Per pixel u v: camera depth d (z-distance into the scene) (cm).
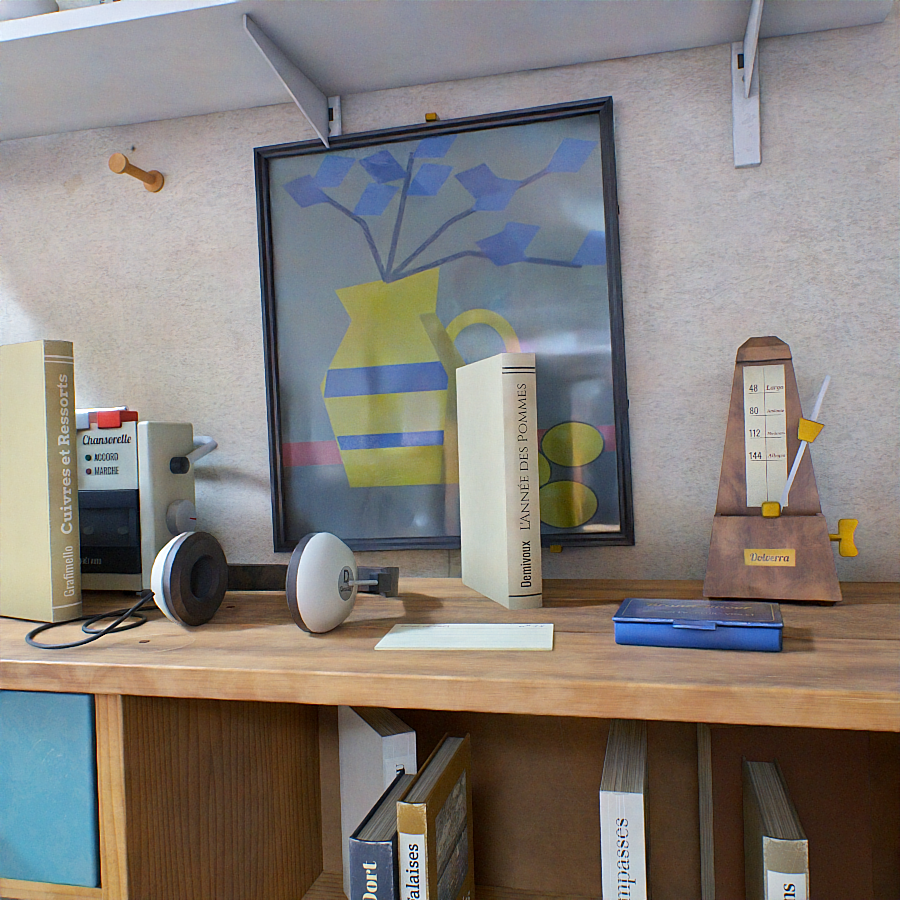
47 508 71.3
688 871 84.7
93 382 102.7
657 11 76.8
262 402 97.4
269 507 97.4
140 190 100.8
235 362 98.1
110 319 102.0
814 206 83.1
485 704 52.0
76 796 60.7
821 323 83.1
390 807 65.5
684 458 86.3
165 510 86.6
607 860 55.8
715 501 85.7
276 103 94.8
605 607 72.4
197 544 69.3
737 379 75.7
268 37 79.5
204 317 99.0
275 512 95.4
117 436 85.4
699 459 86.0
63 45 79.8
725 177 85.0
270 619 71.6
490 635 62.3
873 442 82.1
